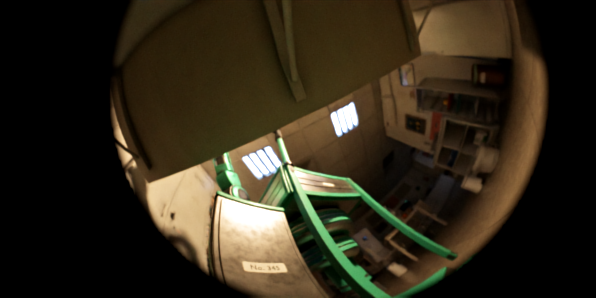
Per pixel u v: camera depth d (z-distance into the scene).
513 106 0.300
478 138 0.872
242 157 1.677
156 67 0.134
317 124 2.282
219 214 0.124
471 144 1.040
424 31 1.154
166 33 0.139
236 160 1.620
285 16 0.185
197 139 0.224
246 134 0.299
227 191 0.332
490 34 0.482
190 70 0.206
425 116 2.103
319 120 2.295
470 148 1.003
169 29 0.143
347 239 0.281
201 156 0.228
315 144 2.307
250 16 0.269
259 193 1.821
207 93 0.239
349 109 2.603
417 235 0.211
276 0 0.294
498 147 0.443
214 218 0.105
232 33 0.254
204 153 0.234
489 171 0.408
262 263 0.065
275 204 0.341
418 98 1.703
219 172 0.394
